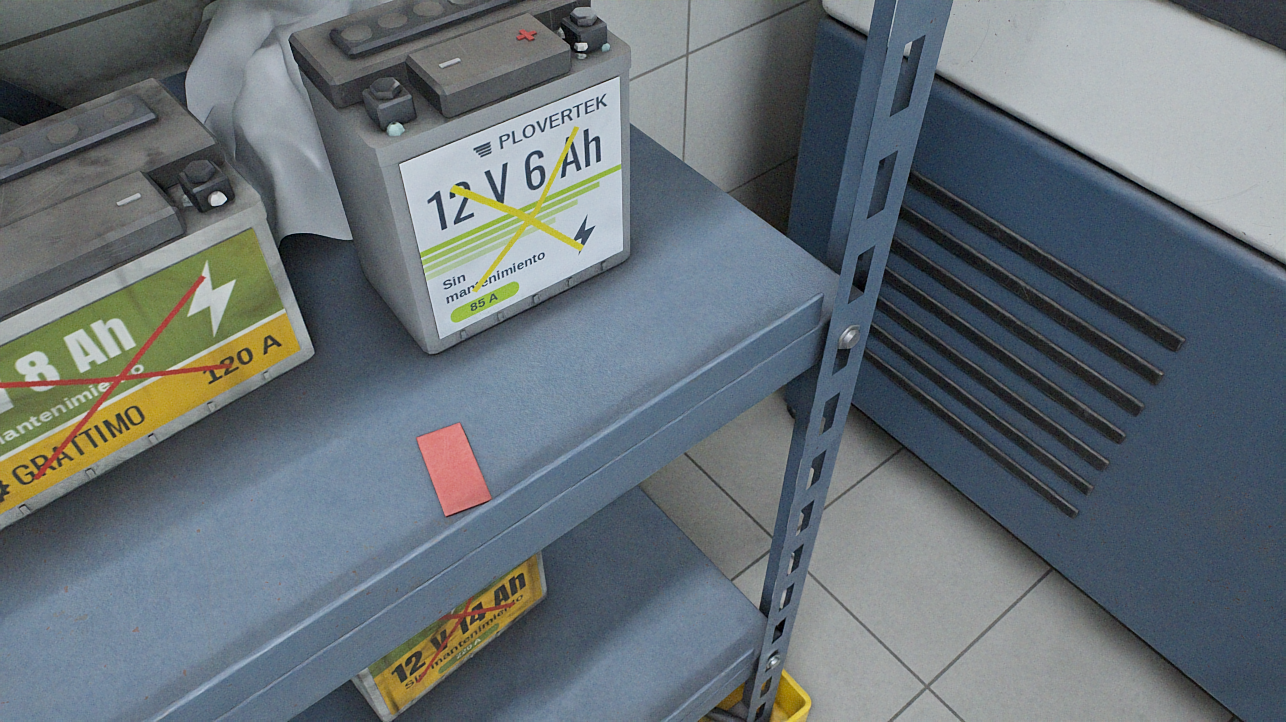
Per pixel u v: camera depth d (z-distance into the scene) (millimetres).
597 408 411
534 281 436
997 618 960
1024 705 902
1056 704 903
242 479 386
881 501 1051
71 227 332
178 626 344
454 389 417
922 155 747
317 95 371
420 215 372
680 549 776
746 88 1001
